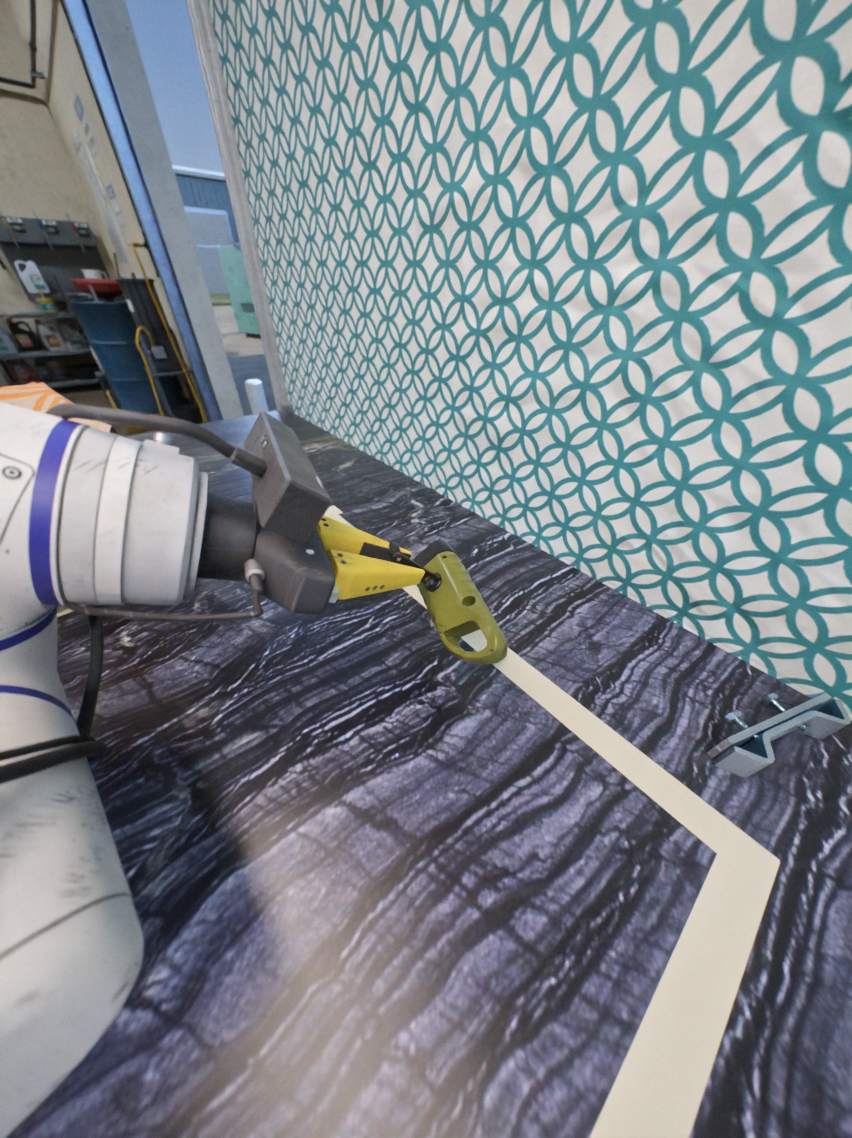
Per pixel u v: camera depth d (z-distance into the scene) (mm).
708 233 287
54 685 203
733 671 386
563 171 341
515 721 337
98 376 4003
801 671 360
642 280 330
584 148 323
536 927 230
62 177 3863
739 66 245
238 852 256
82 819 147
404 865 253
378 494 676
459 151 405
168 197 2273
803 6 219
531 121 344
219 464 762
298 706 343
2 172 3633
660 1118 178
